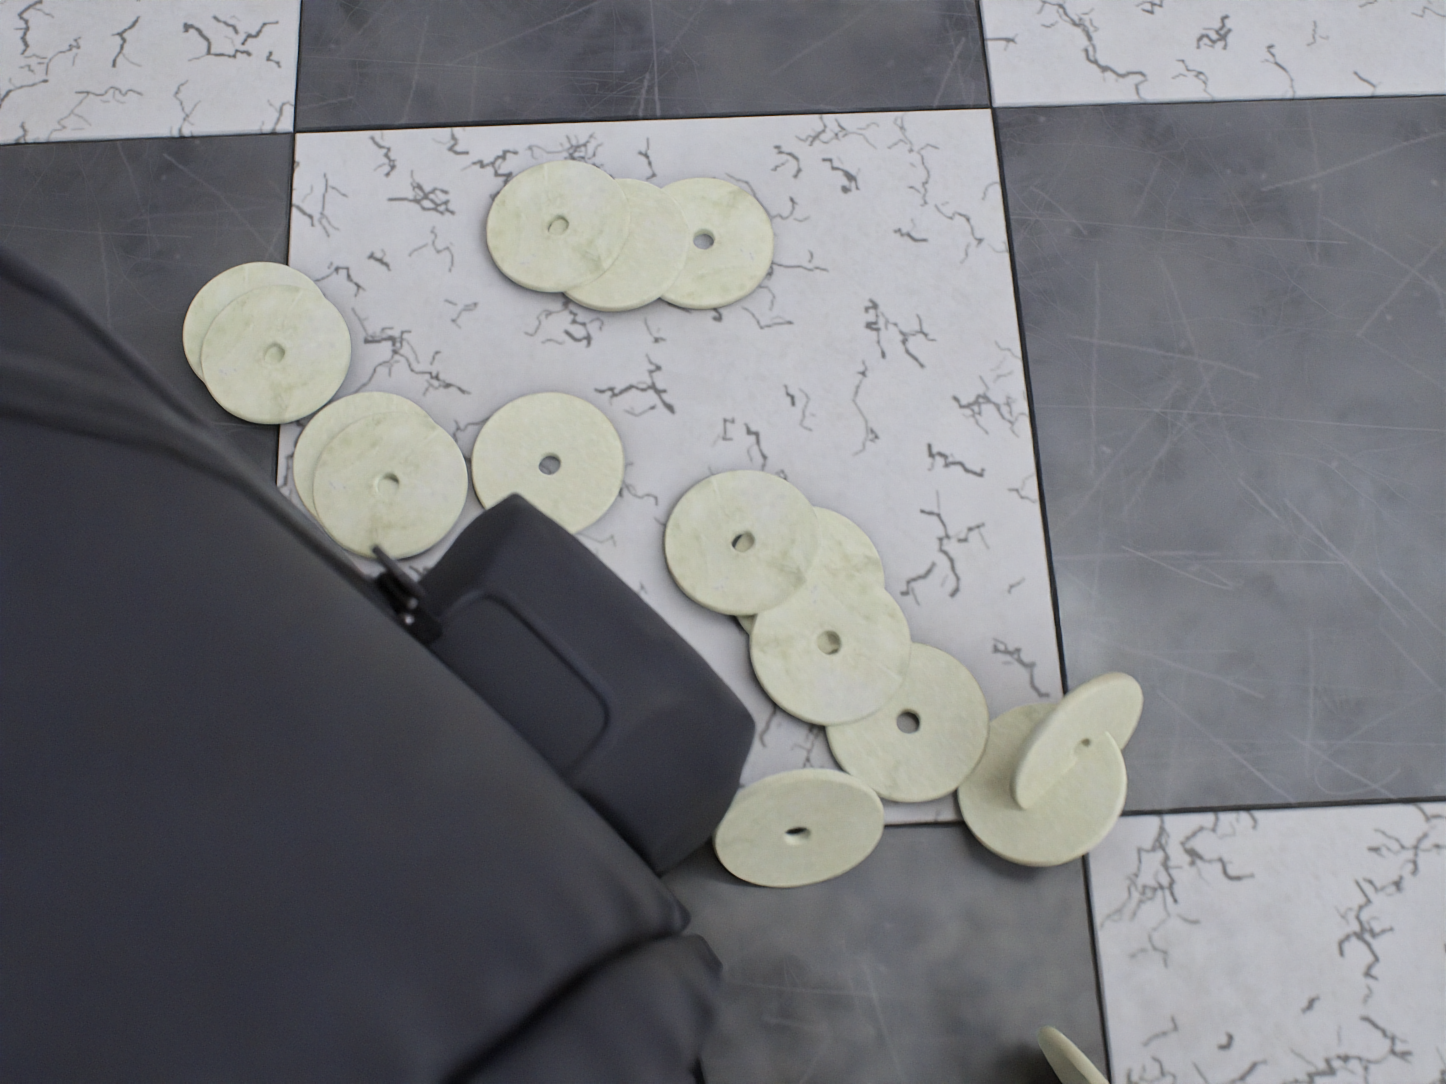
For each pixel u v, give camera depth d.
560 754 0.279
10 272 0.174
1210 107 0.502
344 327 0.467
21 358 0.143
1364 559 0.450
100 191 0.492
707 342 0.474
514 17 0.513
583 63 0.507
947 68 0.507
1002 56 0.508
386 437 0.455
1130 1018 0.408
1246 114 0.501
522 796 0.157
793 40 0.510
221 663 0.122
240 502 0.171
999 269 0.482
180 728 0.108
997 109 0.501
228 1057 0.084
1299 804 0.428
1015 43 0.510
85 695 0.103
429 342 0.474
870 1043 0.406
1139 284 0.480
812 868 0.413
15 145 0.498
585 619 0.289
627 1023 0.131
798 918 0.417
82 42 0.510
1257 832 0.424
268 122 0.500
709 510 0.450
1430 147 0.497
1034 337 0.474
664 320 0.476
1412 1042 0.406
